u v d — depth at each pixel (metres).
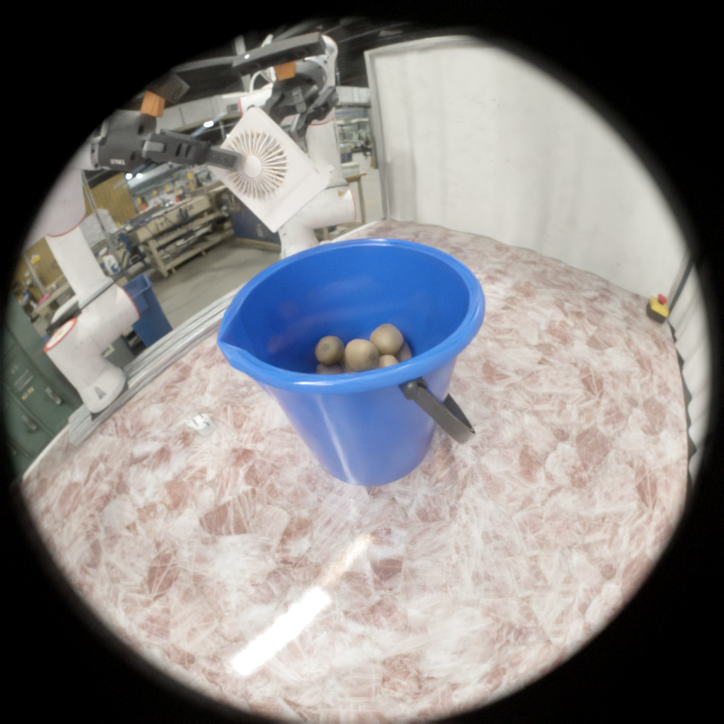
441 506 0.360
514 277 0.757
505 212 0.861
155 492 0.410
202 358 0.660
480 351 0.558
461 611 0.255
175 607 0.270
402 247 0.342
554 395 0.454
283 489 0.406
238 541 0.350
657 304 0.530
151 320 1.529
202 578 0.308
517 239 0.904
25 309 4.815
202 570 0.317
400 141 0.932
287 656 0.233
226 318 0.267
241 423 0.504
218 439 0.483
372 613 0.271
